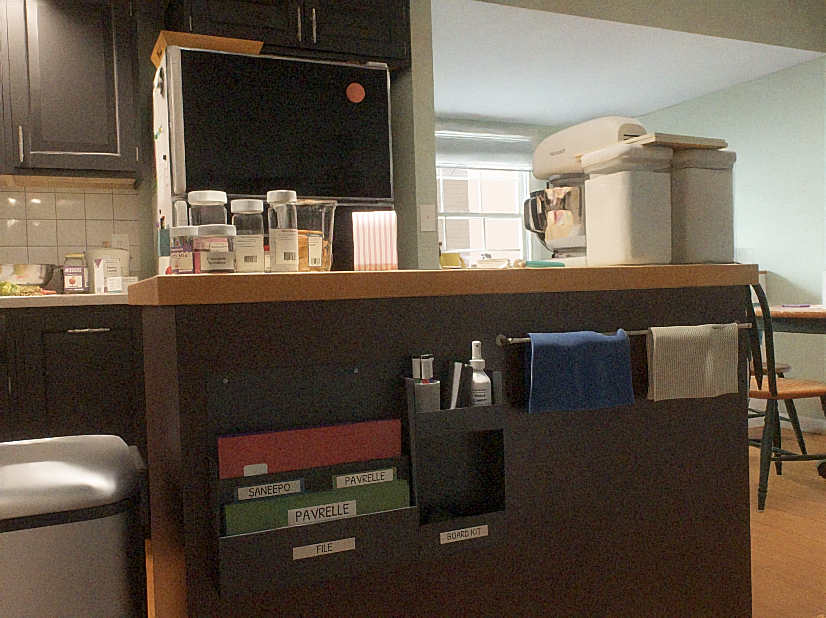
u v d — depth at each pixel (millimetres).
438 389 1261
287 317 1207
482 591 1362
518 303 1386
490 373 1333
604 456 1473
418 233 3214
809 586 2171
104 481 1070
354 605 1260
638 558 1511
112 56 2929
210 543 1161
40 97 2821
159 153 2889
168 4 3165
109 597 1069
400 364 1288
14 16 2780
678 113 5217
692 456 1567
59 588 1038
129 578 1097
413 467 1243
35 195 3103
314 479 1193
